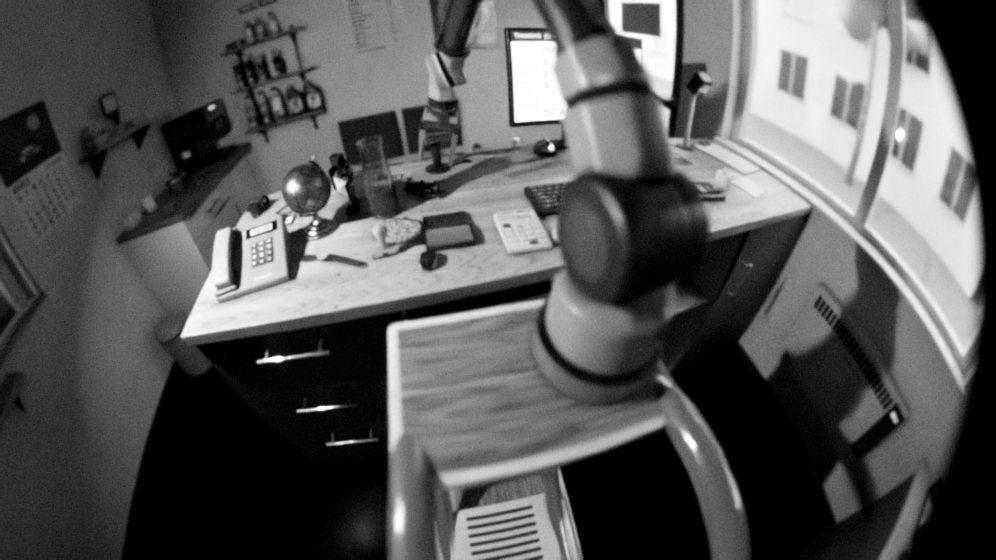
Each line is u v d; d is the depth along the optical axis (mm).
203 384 1663
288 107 2237
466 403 380
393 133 2413
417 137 2446
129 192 1498
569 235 309
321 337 678
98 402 1031
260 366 721
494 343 442
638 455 1036
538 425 339
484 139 2600
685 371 1253
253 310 652
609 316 287
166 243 1453
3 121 528
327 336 678
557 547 685
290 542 987
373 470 1224
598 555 782
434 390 401
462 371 416
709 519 185
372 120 2345
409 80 2239
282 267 710
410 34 2015
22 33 468
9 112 552
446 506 813
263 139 2358
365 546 972
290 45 1943
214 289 734
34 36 553
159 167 1810
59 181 938
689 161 945
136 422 1249
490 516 807
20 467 465
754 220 622
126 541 818
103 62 1129
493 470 311
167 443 1351
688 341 1025
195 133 1851
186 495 1126
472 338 455
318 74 2118
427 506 275
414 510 267
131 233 1364
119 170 1402
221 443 1360
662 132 218
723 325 988
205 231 1614
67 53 823
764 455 763
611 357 301
